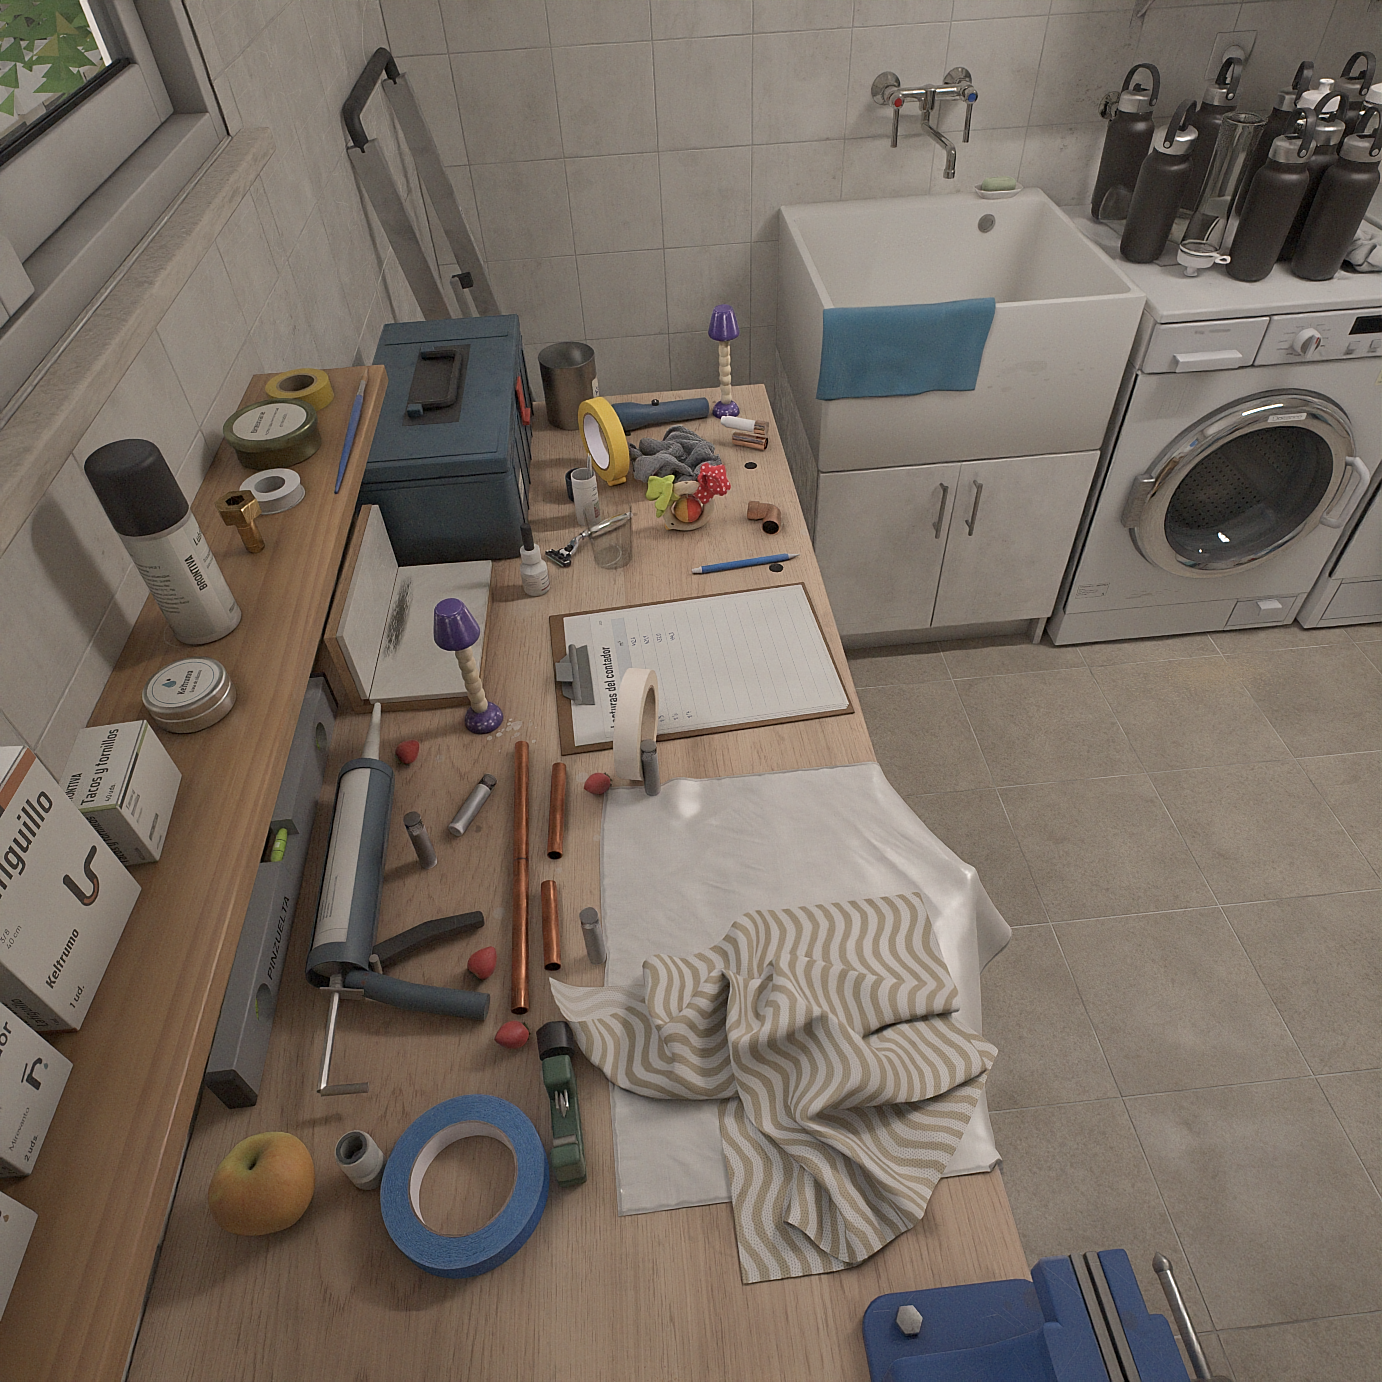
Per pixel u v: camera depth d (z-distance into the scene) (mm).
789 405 2225
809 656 1104
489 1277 678
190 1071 498
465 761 1016
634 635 1140
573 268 2191
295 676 697
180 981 529
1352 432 1943
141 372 793
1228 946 1792
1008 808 2033
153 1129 473
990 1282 653
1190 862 1923
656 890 895
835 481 1964
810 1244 684
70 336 697
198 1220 711
